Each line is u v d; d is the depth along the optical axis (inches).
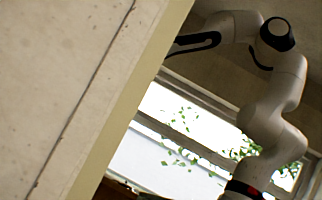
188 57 222.69
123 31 27.34
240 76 225.37
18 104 26.13
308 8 188.98
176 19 35.64
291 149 88.91
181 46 93.19
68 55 26.87
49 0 27.08
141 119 220.58
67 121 26.45
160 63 35.09
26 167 25.80
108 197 103.72
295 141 89.18
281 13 198.64
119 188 93.81
